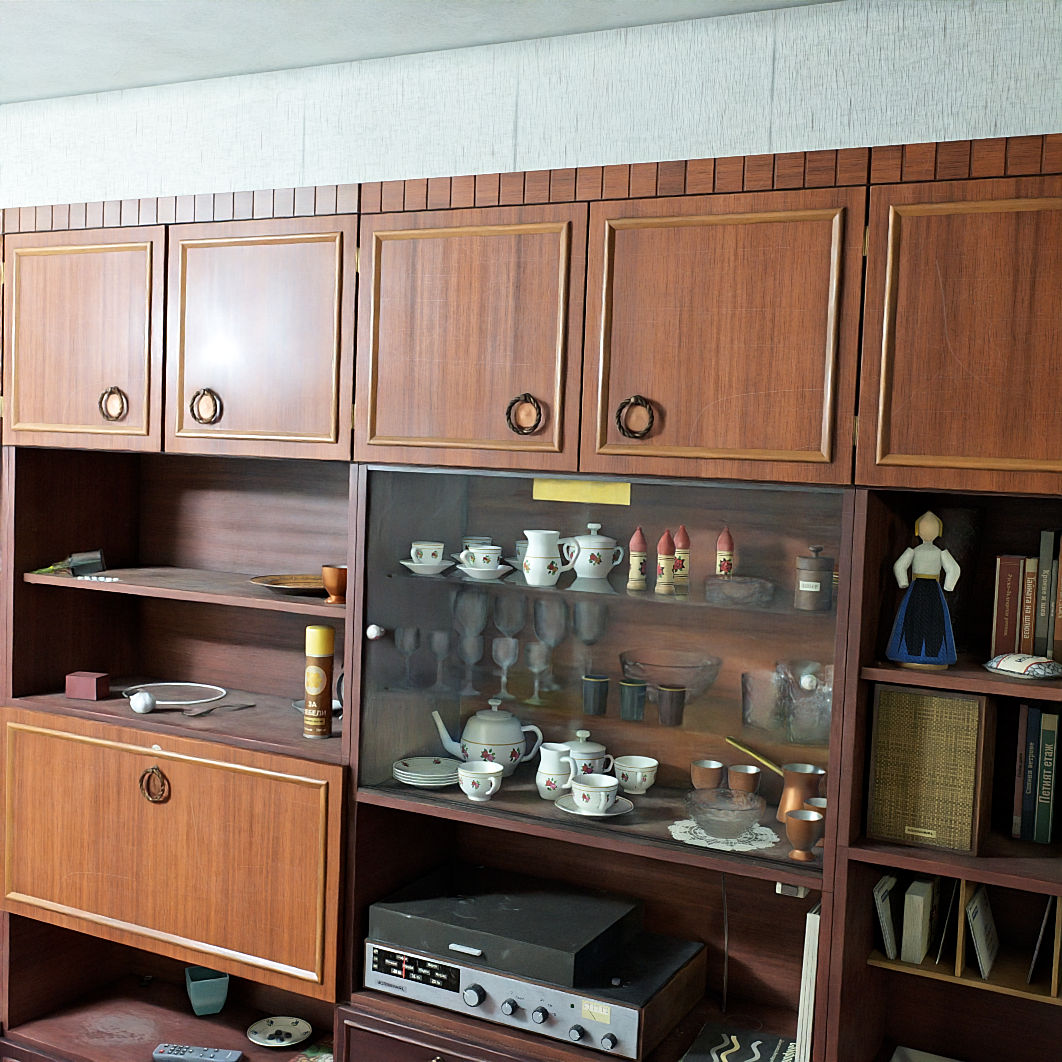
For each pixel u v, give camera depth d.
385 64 2.737
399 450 2.274
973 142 1.818
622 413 2.076
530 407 2.151
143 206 2.522
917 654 1.946
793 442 1.950
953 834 1.939
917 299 1.859
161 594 2.601
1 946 2.819
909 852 1.942
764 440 1.971
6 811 2.757
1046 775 2.007
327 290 2.331
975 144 1.815
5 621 2.773
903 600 1.982
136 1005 2.967
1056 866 1.901
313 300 2.346
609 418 2.087
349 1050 2.375
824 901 1.977
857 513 1.931
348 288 2.309
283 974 2.434
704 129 2.421
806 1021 2.020
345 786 2.370
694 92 2.427
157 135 3.033
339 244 2.308
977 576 2.208
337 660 2.829
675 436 2.037
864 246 1.891
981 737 1.918
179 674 3.040
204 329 2.465
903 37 2.250
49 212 2.638
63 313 2.632
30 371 2.681
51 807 2.703
